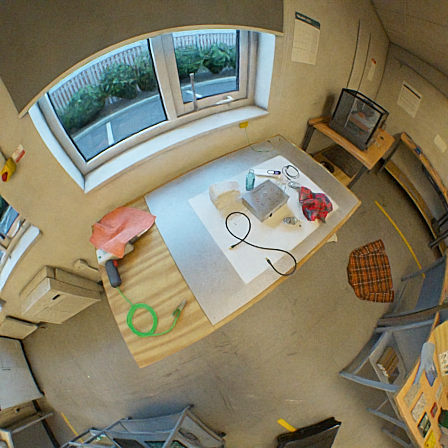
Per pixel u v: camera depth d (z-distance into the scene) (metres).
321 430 0.394
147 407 0.755
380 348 0.747
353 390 0.696
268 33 0.419
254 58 0.665
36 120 0.242
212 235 0.693
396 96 1.053
